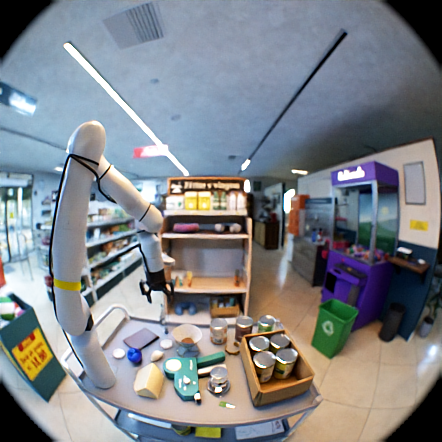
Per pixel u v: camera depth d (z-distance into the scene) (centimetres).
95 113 169.4
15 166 205.0
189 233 165.6
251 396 34.0
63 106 121.3
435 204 62.4
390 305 109.1
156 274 55.5
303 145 322.6
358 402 43.4
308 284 289.7
